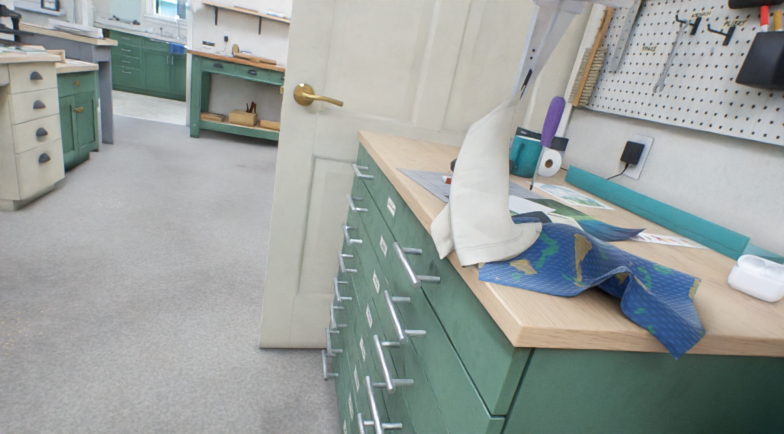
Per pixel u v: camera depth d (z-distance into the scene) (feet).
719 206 3.187
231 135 17.321
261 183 12.061
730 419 1.712
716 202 3.211
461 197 1.625
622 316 1.450
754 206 2.953
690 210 3.407
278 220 4.845
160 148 13.419
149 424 4.125
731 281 1.949
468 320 1.666
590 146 4.592
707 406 1.647
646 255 2.192
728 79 3.135
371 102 4.589
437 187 2.665
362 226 3.890
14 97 7.017
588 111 4.677
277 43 16.814
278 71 15.393
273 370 5.149
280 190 4.717
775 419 1.778
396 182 2.775
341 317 4.498
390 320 2.713
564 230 1.620
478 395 1.537
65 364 4.612
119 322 5.415
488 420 1.450
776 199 2.826
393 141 4.168
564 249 1.589
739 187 3.061
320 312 5.448
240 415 4.434
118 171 10.674
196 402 4.480
